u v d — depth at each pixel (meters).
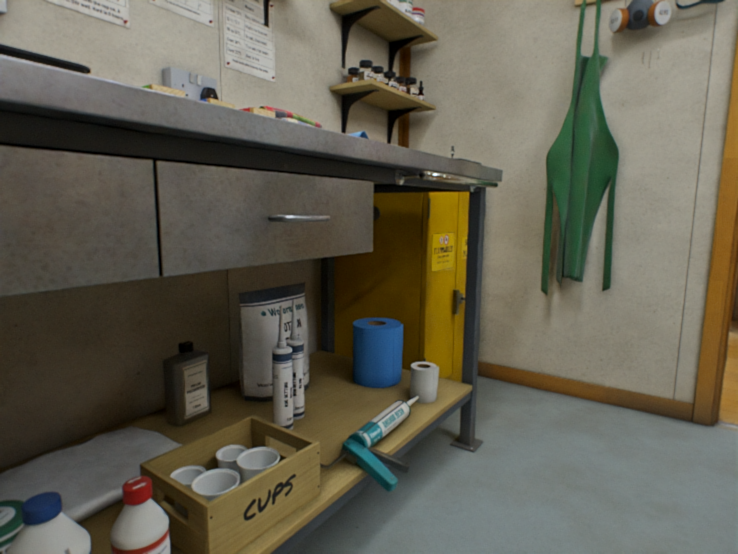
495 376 2.147
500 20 1.965
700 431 1.660
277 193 0.706
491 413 1.791
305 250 0.769
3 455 1.031
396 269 1.729
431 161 1.043
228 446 0.937
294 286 1.466
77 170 0.475
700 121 1.624
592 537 1.114
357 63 1.948
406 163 0.954
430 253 1.672
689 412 1.731
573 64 1.828
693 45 1.611
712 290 1.646
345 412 1.284
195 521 0.724
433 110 2.183
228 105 0.625
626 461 1.456
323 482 0.954
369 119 2.054
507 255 2.063
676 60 1.642
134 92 0.485
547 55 1.878
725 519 1.185
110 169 0.501
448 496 1.268
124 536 0.621
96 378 1.182
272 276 1.655
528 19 1.903
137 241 0.533
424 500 1.250
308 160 0.777
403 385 1.485
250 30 1.478
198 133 0.558
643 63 1.698
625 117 1.749
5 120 0.434
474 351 1.484
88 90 0.449
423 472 1.383
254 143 0.638
